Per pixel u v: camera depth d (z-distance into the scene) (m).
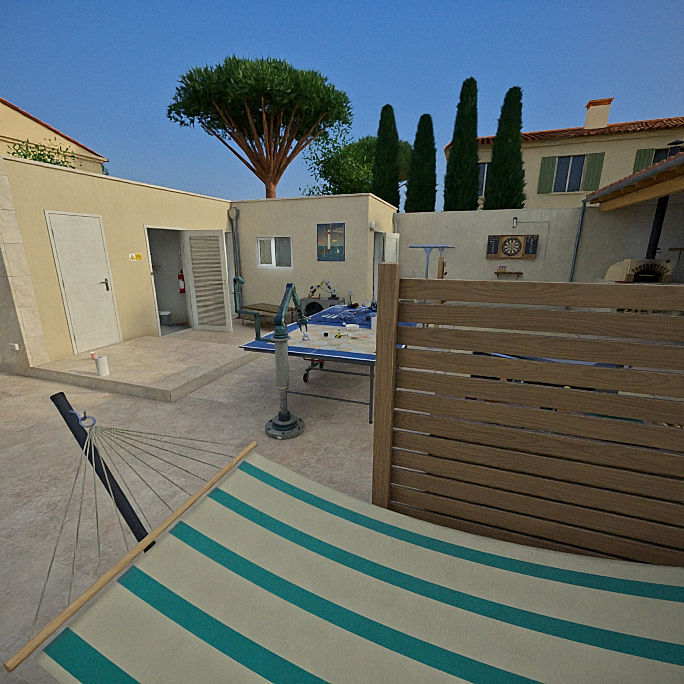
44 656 0.860
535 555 1.305
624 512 1.412
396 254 9.269
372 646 1.008
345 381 4.517
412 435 1.653
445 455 1.620
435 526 1.454
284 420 3.234
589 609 1.096
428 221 9.366
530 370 1.402
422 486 1.702
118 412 3.667
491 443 1.531
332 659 0.969
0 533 2.105
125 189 5.700
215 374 4.574
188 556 1.174
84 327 5.265
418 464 1.680
